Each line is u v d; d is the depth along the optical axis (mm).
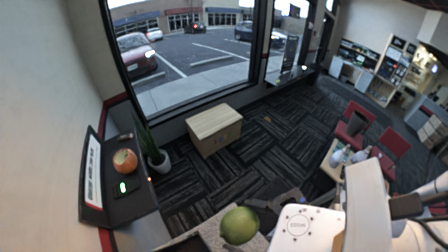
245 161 1603
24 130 129
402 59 1509
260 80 2183
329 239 76
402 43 1324
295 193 161
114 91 959
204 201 1240
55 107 292
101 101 869
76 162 341
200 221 1079
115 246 285
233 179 1429
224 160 1623
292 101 2597
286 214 133
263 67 2031
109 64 811
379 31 1914
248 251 330
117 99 1015
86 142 455
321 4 1941
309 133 1906
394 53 1681
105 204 384
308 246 84
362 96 3019
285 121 2134
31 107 165
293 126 2039
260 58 1847
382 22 1676
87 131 507
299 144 1755
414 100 1664
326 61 4278
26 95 146
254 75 2107
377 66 2495
